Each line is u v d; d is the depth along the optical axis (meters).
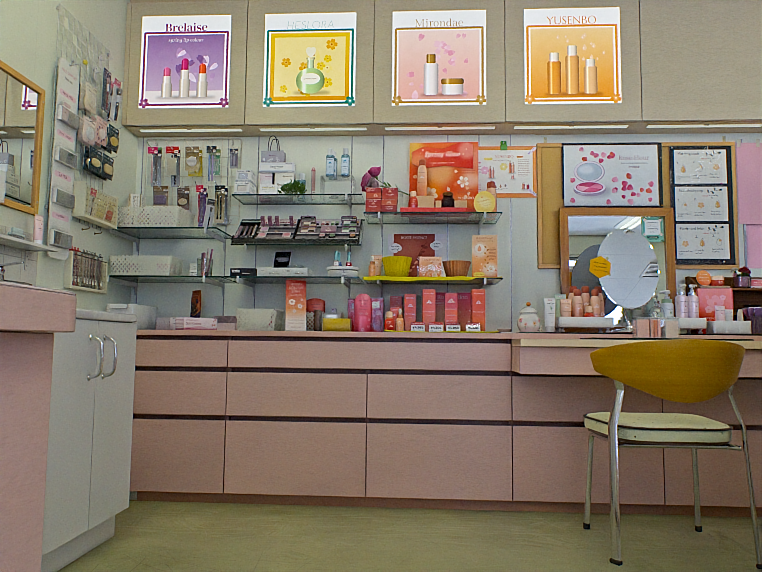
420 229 3.232
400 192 3.154
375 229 3.245
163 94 3.180
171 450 2.861
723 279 3.032
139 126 3.201
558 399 2.781
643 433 2.158
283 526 2.499
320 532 2.426
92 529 2.197
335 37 3.154
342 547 2.250
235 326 3.097
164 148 3.350
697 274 3.040
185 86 3.177
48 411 0.493
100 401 2.145
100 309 2.978
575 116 3.043
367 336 2.840
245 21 3.183
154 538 2.329
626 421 2.238
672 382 2.105
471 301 2.919
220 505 2.809
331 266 2.999
